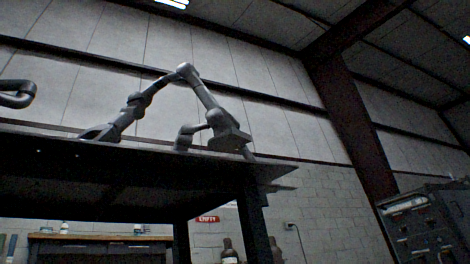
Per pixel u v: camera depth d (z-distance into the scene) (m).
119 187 0.917
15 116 3.155
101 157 0.814
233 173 1.036
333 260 3.726
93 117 3.677
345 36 6.520
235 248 3.216
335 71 6.569
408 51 8.055
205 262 2.943
